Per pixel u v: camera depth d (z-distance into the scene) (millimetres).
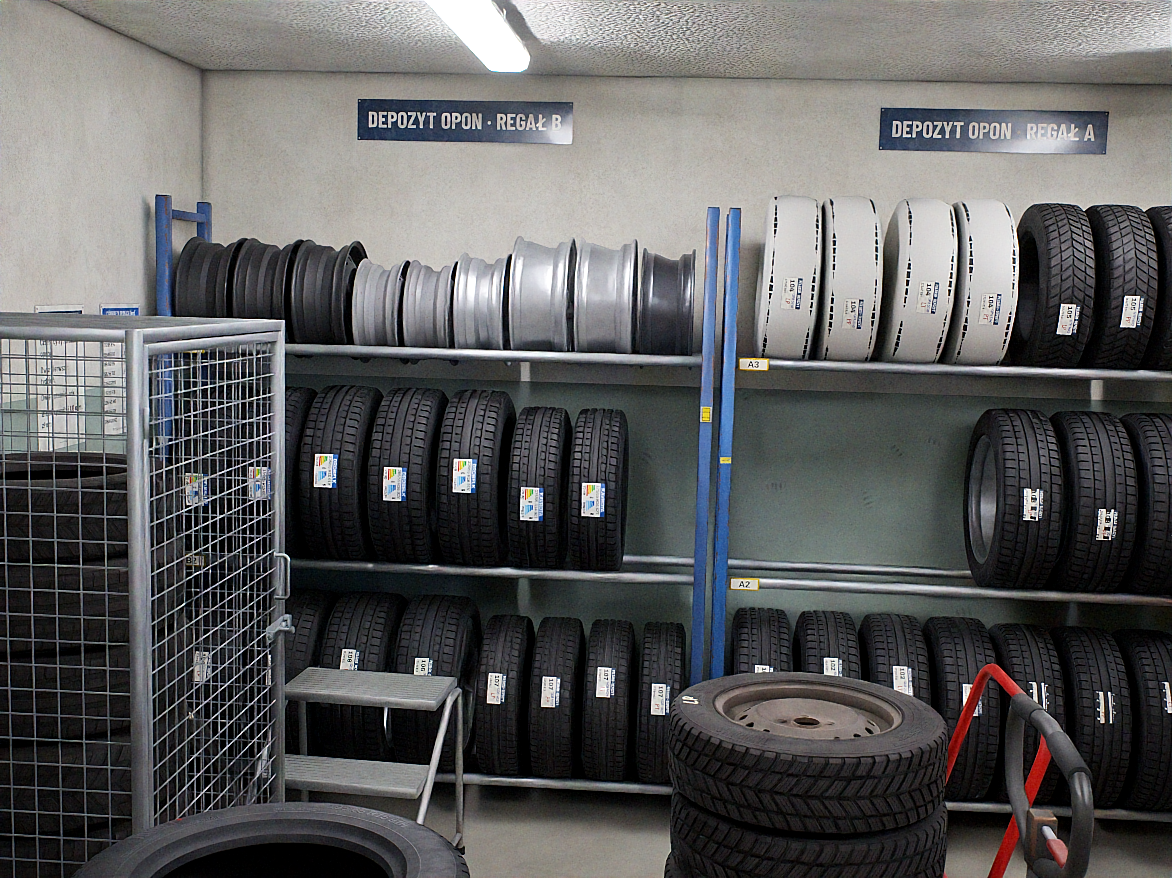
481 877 4177
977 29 3810
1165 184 4722
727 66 4548
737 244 4298
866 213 4278
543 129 4861
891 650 4428
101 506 2817
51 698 2781
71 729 2807
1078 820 1715
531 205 4900
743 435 4938
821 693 3138
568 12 3729
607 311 4385
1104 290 4187
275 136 4943
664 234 4876
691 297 4338
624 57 4427
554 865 4278
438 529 4427
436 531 4738
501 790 4903
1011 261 4178
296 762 4019
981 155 4758
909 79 4715
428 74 4874
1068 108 4717
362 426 4461
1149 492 4224
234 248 4519
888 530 4937
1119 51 4084
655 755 4461
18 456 3170
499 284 4426
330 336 4530
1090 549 4240
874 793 2679
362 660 4490
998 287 4172
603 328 4407
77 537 2793
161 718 3014
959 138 4754
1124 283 4149
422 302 4461
